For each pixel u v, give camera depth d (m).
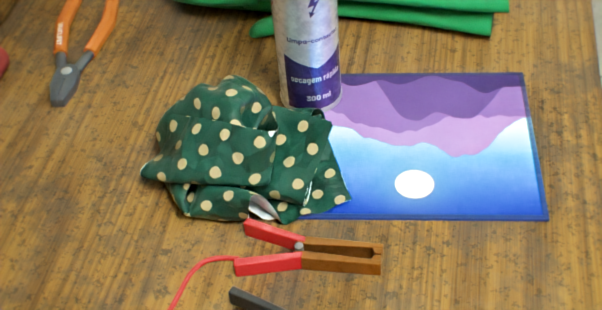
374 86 0.775
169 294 0.626
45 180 0.719
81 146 0.747
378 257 0.620
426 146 0.715
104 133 0.757
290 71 0.724
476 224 0.654
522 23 0.832
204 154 0.654
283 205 0.678
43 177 0.722
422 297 0.609
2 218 0.691
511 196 0.669
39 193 0.709
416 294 0.611
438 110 0.746
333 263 0.622
